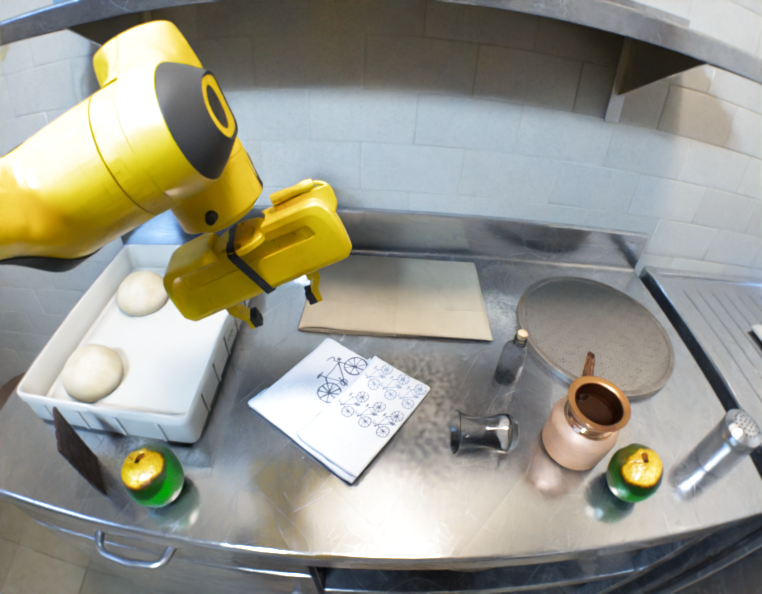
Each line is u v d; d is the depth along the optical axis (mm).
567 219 851
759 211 797
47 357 530
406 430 556
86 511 415
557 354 670
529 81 665
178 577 672
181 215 332
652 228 854
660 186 783
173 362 609
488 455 529
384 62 654
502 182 801
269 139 748
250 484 478
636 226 853
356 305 747
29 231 194
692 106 659
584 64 635
